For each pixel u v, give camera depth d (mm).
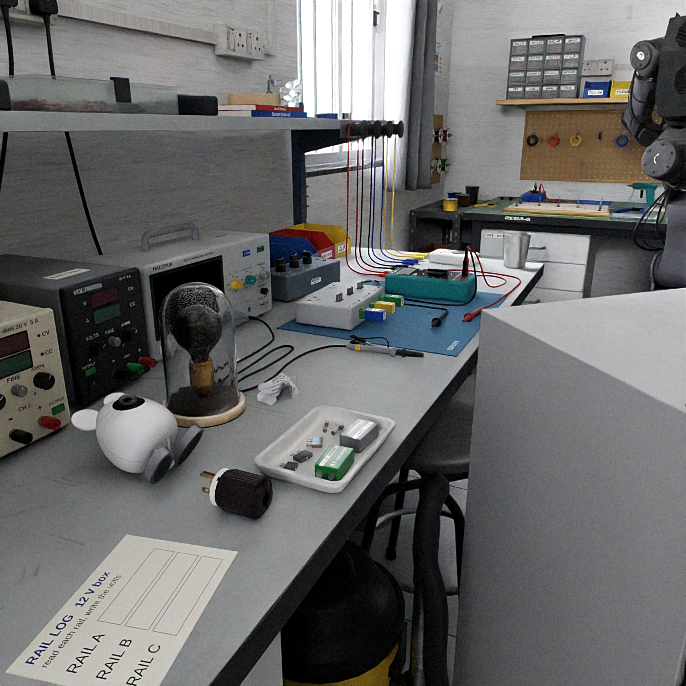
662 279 2166
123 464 605
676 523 579
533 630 831
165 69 1323
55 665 408
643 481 613
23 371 660
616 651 678
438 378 875
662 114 1948
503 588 895
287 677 967
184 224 1040
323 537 536
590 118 2884
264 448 686
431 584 770
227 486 554
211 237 1095
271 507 579
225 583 483
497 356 842
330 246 1625
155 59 1292
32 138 1061
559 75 2723
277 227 1827
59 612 453
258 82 1636
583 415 687
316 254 1543
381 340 1026
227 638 431
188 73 1389
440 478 848
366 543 1336
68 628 439
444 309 1192
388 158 2376
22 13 979
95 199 1202
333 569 1059
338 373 894
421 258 1654
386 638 1013
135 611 454
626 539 644
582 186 3000
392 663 1049
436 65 2889
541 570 798
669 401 577
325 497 594
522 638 860
